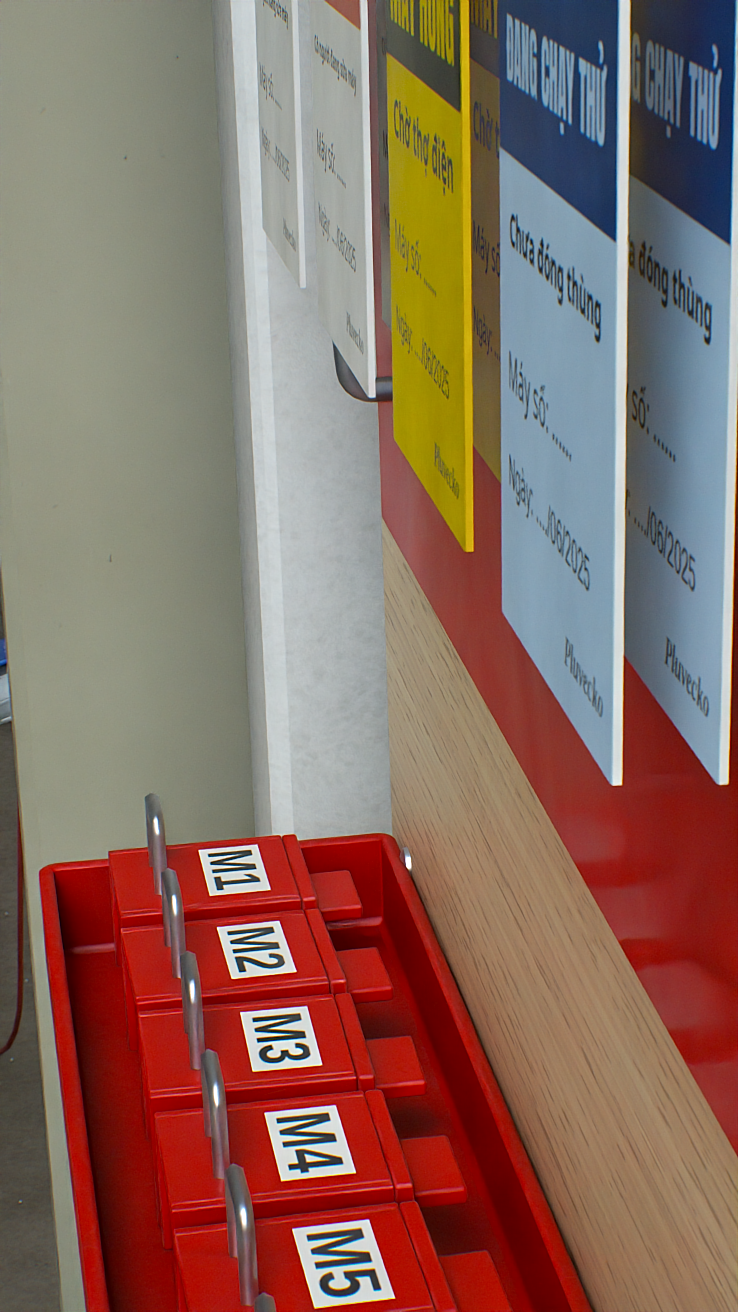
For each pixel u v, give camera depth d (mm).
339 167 564
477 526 610
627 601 407
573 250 361
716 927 434
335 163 569
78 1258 973
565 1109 582
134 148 849
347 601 844
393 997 754
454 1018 687
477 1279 578
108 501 885
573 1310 567
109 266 860
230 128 815
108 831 922
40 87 839
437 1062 717
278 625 845
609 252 342
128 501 886
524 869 605
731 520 352
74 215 853
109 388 873
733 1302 455
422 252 474
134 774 916
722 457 351
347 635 847
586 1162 565
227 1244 578
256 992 687
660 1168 500
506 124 397
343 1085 644
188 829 926
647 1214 513
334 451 828
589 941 544
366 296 542
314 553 837
